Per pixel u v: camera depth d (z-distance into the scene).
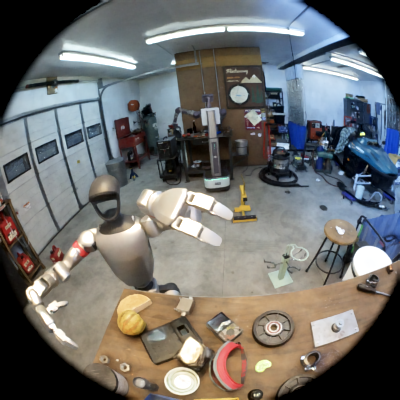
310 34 1.869
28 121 1.863
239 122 3.952
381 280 0.453
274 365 0.347
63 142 2.800
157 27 1.819
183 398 0.282
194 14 1.569
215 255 2.036
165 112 6.314
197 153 4.386
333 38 1.639
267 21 1.721
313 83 5.103
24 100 1.690
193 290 1.645
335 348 0.320
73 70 2.424
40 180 2.276
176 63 3.478
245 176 3.838
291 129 5.323
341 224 1.311
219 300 0.605
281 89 5.181
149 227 0.679
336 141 3.463
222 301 0.600
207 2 1.266
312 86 5.165
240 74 3.453
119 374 0.317
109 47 2.067
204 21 1.818
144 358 0.406
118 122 4.771
